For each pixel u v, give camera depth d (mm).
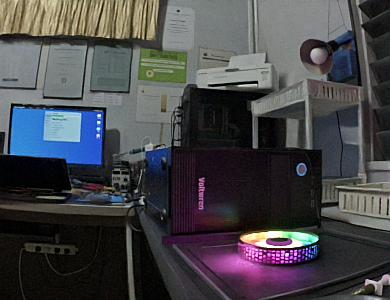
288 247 366
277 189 586
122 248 1455
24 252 1281
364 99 1019
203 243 484
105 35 1572
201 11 1824
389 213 607
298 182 608
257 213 566
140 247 1536
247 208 559
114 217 1030
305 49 996
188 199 519
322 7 1242
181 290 296
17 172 999
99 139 1466
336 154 1143
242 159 566
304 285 291
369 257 361
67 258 1354
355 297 210
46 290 1287
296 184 605
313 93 906
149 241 562
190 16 1797
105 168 1553
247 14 1922
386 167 872
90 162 1439
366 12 1048
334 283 283
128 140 1609
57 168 1025
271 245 408
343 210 764
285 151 603
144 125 1645
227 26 1867
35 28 1447
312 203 615
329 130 1195
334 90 934
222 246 467
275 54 1663
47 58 1506
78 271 1332
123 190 1415
